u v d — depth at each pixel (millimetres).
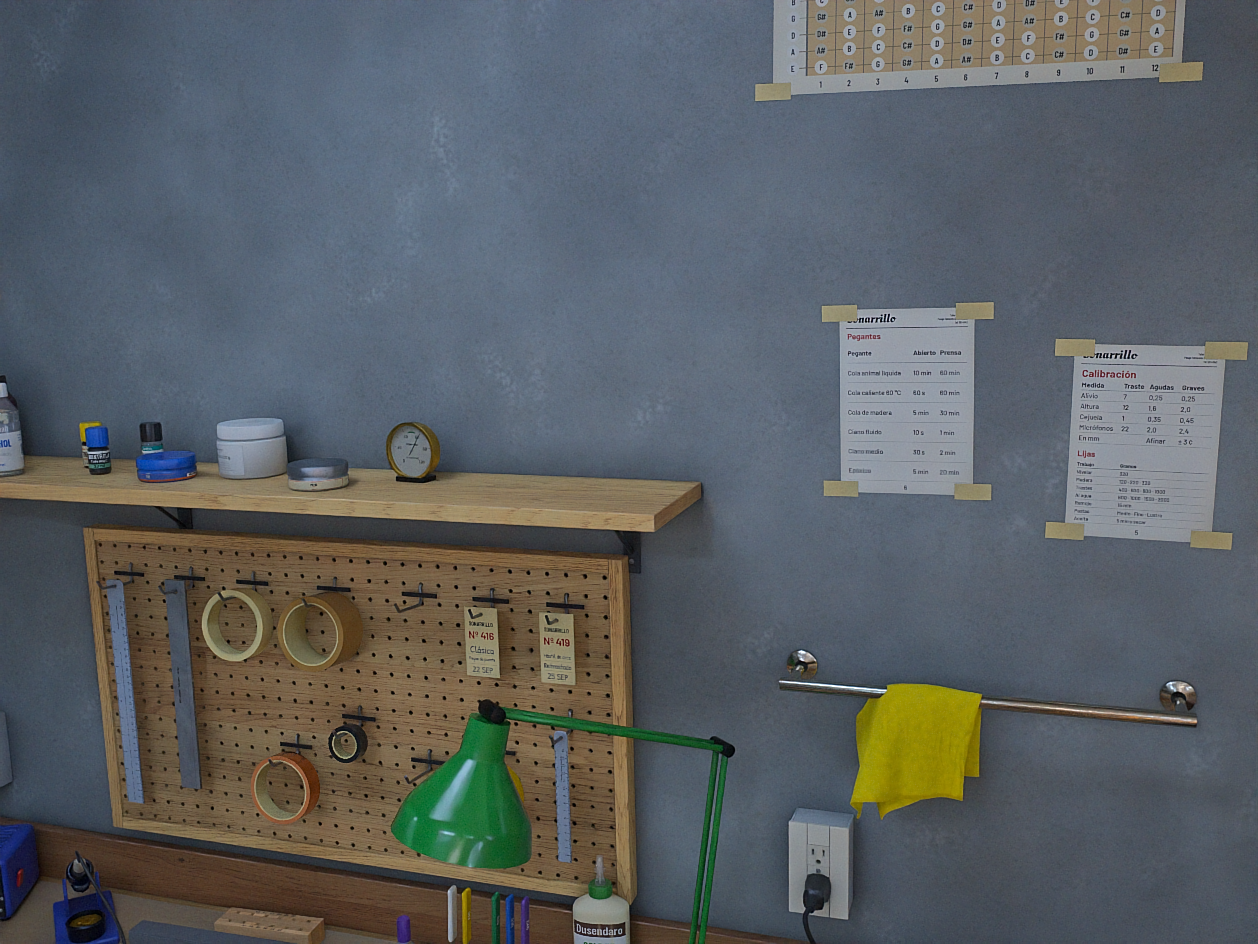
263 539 1690
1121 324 1330
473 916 1700
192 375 1714
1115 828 1424
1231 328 1297
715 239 1452
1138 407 1338
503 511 1387
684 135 1442
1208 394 1314
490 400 1578
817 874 1498
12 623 1894
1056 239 1335
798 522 1479
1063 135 1316
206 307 1688
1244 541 1328
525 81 1491
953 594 1436
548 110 1489
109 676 1821
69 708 1888
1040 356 1361
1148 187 1299
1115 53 1286
